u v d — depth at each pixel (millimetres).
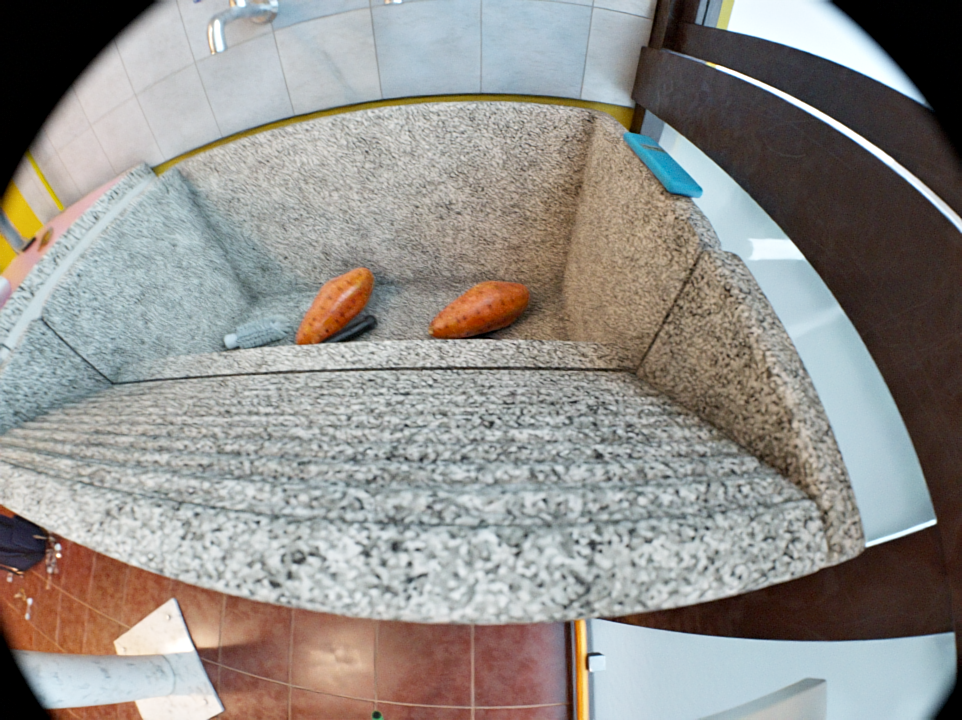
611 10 260
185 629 719
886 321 114
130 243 326
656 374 300
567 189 503
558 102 403
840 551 105
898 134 79
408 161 455
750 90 166
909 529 118
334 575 104
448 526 118
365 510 125
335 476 145
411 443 183
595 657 518
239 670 695
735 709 129
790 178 162
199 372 340
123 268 324
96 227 303
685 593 103
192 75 265
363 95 375
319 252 596
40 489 104
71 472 121
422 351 352
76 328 258
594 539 113
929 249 77
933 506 84
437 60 339
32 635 521
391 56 326
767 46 143
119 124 274
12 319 186
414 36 302
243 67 286
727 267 194
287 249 579
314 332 566
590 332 505
